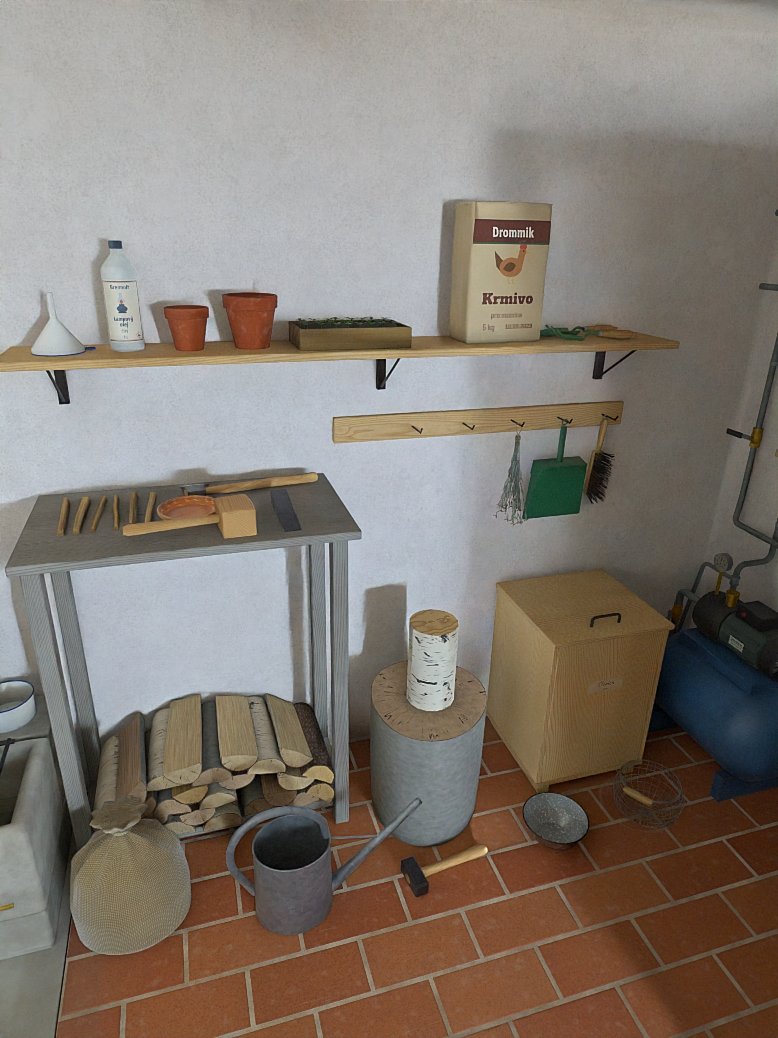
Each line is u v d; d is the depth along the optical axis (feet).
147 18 5.128
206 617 7.146
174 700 7.410
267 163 5.724
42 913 5.706
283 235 5.970
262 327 5.658
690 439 8.110
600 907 6.329
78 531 5.394
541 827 7.164
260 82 5.491
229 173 5.670
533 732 7.419
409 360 6.732
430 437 7.113
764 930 6.145
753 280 7.533
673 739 8.473
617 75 6.281
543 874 6.646
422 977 5.709
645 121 6.517
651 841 7.031
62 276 5.601
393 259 6.320
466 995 5.576
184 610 7.043
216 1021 5.360
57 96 5.148
